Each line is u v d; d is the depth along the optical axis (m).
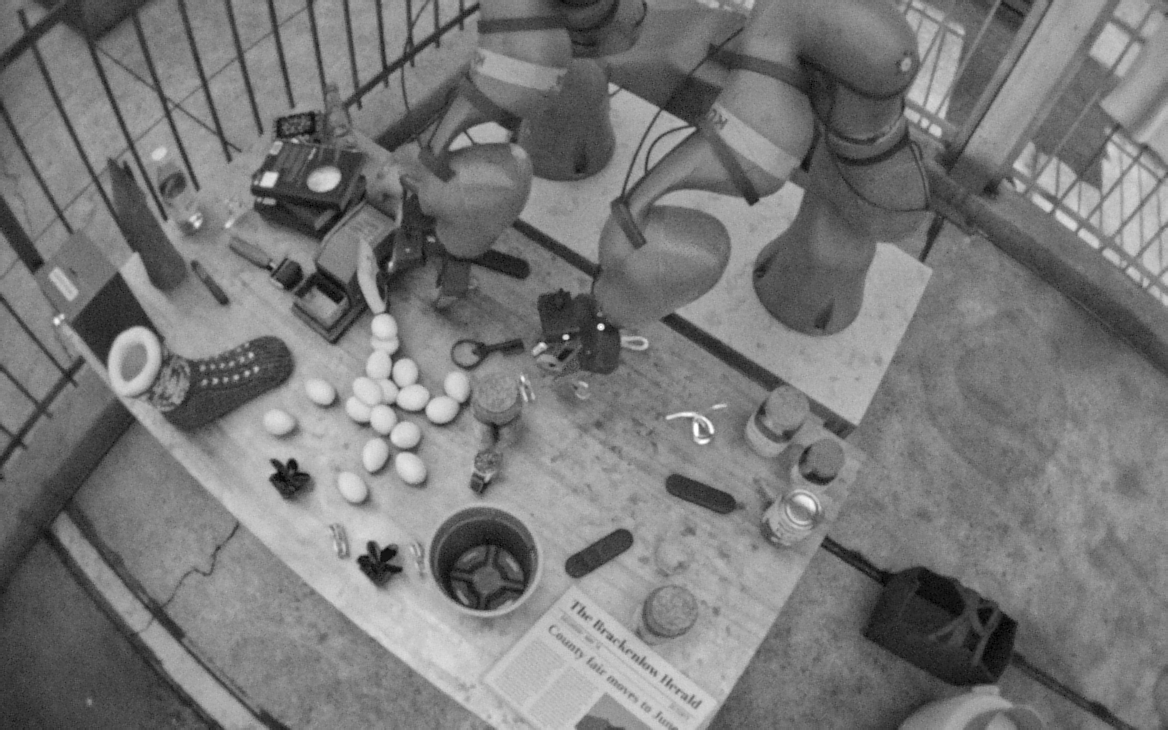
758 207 1.712
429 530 1.236
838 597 2.053
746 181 0.972
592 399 1.383
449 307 1.431
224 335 1.342
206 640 1.760
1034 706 1.937
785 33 0.934
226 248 1.429
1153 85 1.913
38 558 1.747
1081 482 2.316
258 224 1.464
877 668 1.965
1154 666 2.017
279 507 1.213
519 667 1.143
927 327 2.516
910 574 1.894
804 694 1.914
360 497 1.214
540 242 1.647
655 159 1.738
